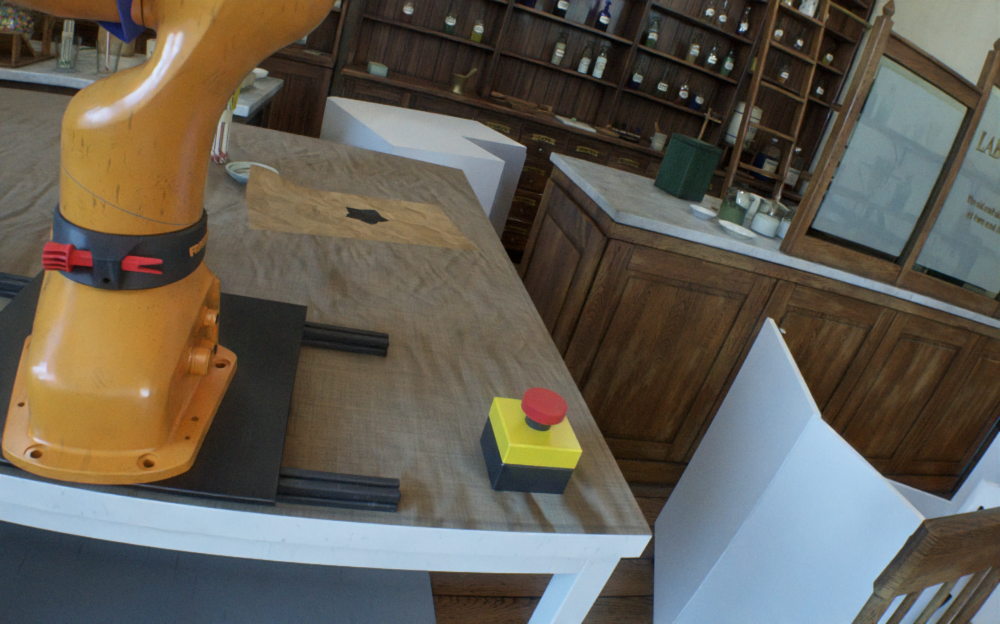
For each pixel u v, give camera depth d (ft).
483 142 8.111
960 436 7.734
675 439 6.416
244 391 1.597
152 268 1.277
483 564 1.633
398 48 10.724
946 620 1.932
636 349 5.718
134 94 1.114
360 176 4.087
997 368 7.173
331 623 3.320
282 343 1.861
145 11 1.075
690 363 5.935
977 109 5.095
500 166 7.117
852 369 6.463
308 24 1.232
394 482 1.489
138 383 1.201
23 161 2.756
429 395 1.993
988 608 3.391
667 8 10.627
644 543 1.678
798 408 3.489
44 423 1.141
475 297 2.807
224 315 1.903
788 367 3.868
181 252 1.339
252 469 1.355
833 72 11.978
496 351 2.397
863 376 6.564
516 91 11.518
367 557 1.533
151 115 1.139
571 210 5.864
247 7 1.113
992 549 1.703
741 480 3.951
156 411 1.237
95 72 4.924
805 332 6.044
